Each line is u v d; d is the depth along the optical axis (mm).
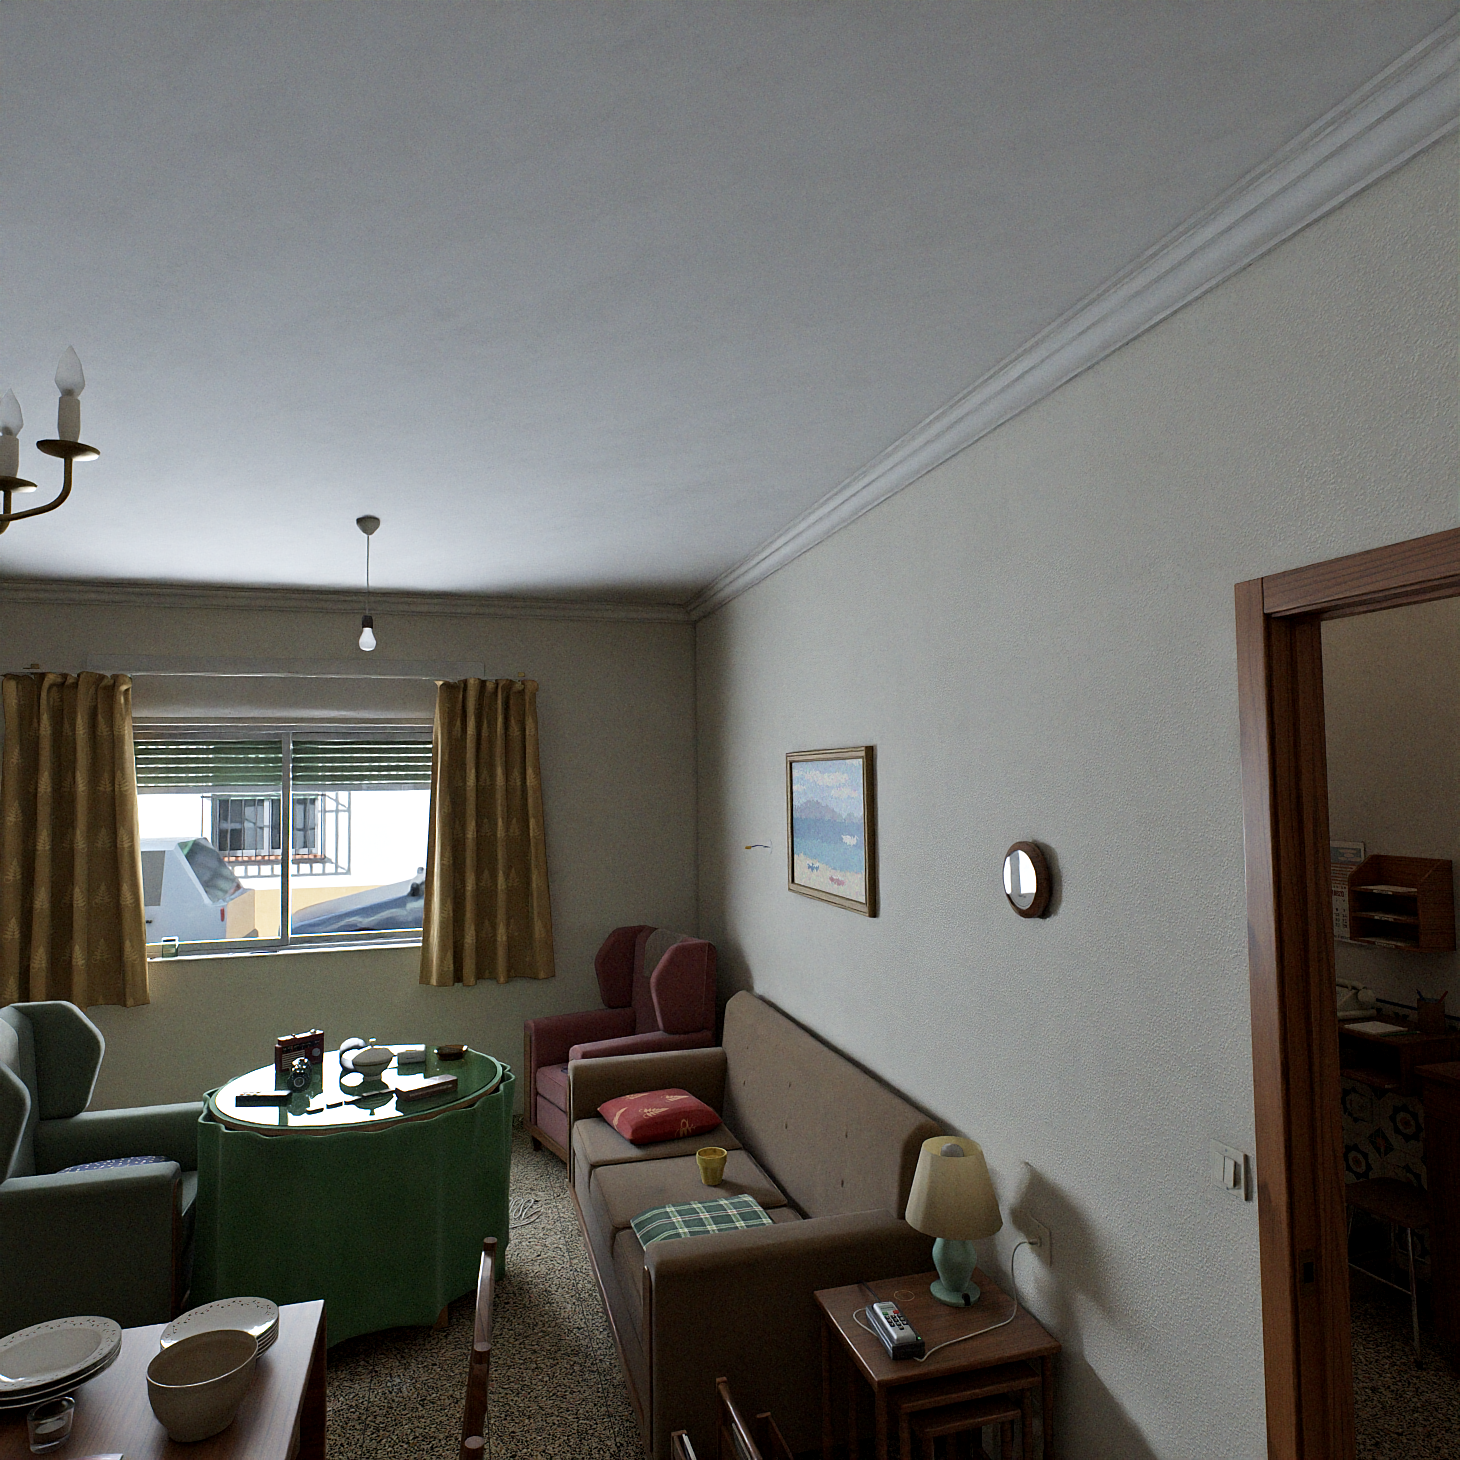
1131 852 2001
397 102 1404
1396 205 1443
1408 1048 3105
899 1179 2656
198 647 4852
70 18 1243
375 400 2496
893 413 2631
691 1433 2421
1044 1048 2292
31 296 1945
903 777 3008
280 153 1514
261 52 1305
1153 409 1941
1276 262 1653
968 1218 2306
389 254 1807
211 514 3526
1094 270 1897
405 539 3925
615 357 2260
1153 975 1938
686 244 1786
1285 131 1493
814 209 1681
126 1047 4677
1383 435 1463
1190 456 1844
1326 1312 1607
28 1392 1630
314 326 2088
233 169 1552
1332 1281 1613
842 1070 3191
